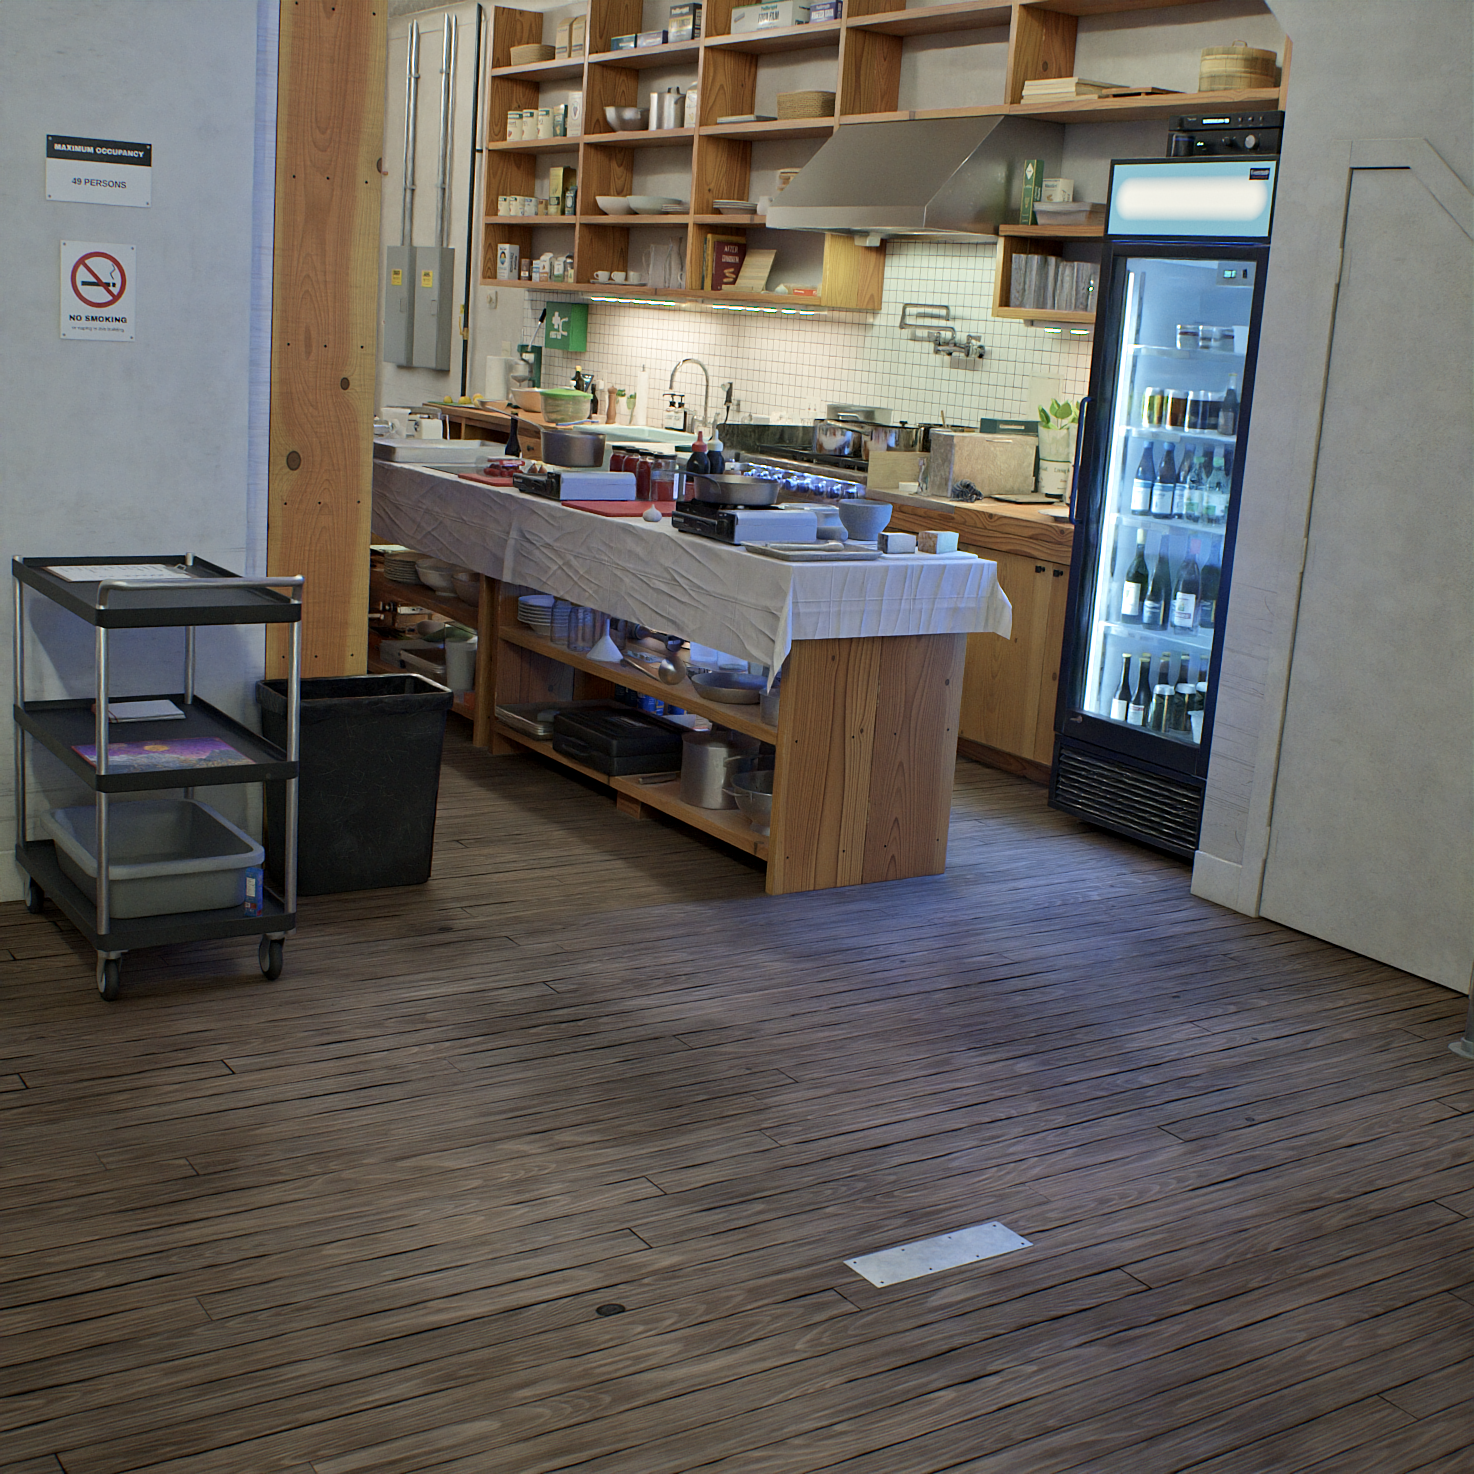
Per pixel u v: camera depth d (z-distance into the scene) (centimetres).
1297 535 519.2
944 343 824.1
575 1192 345.9
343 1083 385.9
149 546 481.7
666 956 475.4
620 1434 272.1
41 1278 302.1
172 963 445.8
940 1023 442.7
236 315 481.0
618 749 597.1
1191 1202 358.7
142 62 455.1
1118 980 480.6
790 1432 275.5
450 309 1220.0
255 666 508.4
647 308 1024.1
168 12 455.7
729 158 928.4
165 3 454.9
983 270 800.2
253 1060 393.9
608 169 1019.1
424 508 690.3
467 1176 349.1
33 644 471.2
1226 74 648.9
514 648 664.9
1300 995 478.4
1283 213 517.6
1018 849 595.6
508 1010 432.0
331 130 487.9
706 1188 351.2
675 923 501.2
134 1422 265.8
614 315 1053.3
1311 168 508.7
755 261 917.3
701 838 583.2
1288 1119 400.5
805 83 894.6
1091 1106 400.7
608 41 1002.8
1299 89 510.1
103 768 402.8
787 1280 319.5
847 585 515.7
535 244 1122.7
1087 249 748.2
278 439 498.2
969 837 605.6
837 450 779.2
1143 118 713.0
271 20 473.7
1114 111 698.0
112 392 468.4
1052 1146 379.6
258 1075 386.6
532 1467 262.7
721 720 546.5
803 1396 285.1
